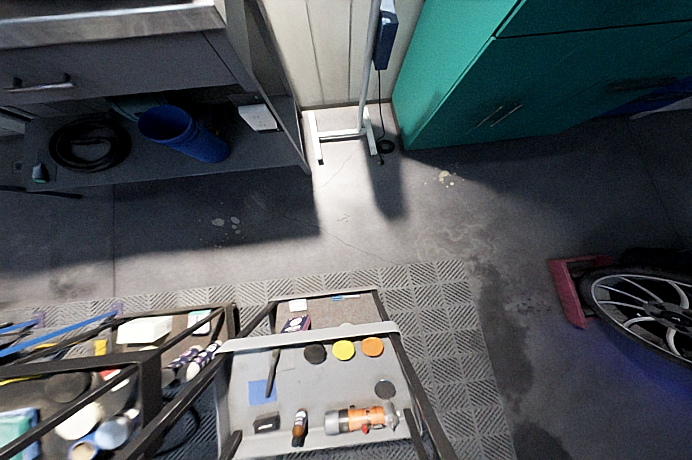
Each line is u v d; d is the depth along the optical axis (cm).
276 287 109.0
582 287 98.4
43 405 54.9
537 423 96.1
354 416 51.4
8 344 101.7
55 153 94.1
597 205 113.3
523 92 66.9
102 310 104.7
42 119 100.0
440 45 63.3
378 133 120.3
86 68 35.2
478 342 101.9
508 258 108.6
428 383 98.9
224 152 92.8
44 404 55.0
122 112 82.3
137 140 98.2
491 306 104.6
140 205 113.2
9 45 28.8
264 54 81.7
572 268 107.7
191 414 95.0
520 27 42.7
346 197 114.0
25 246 109.5
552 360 100.5
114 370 56.2
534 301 105.0
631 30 46.6
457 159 117.7
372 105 123.3
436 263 108.1
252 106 48.8
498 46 47.0
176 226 111.3
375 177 115.9
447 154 118.2
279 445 50.9
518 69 55.6
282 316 93.0
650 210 112.8
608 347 101.5
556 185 115.1
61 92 39.7
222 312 93.3
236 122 99.7
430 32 67.2
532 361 100.5
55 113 101.9
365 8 68.5
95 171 93.6
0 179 115.7
